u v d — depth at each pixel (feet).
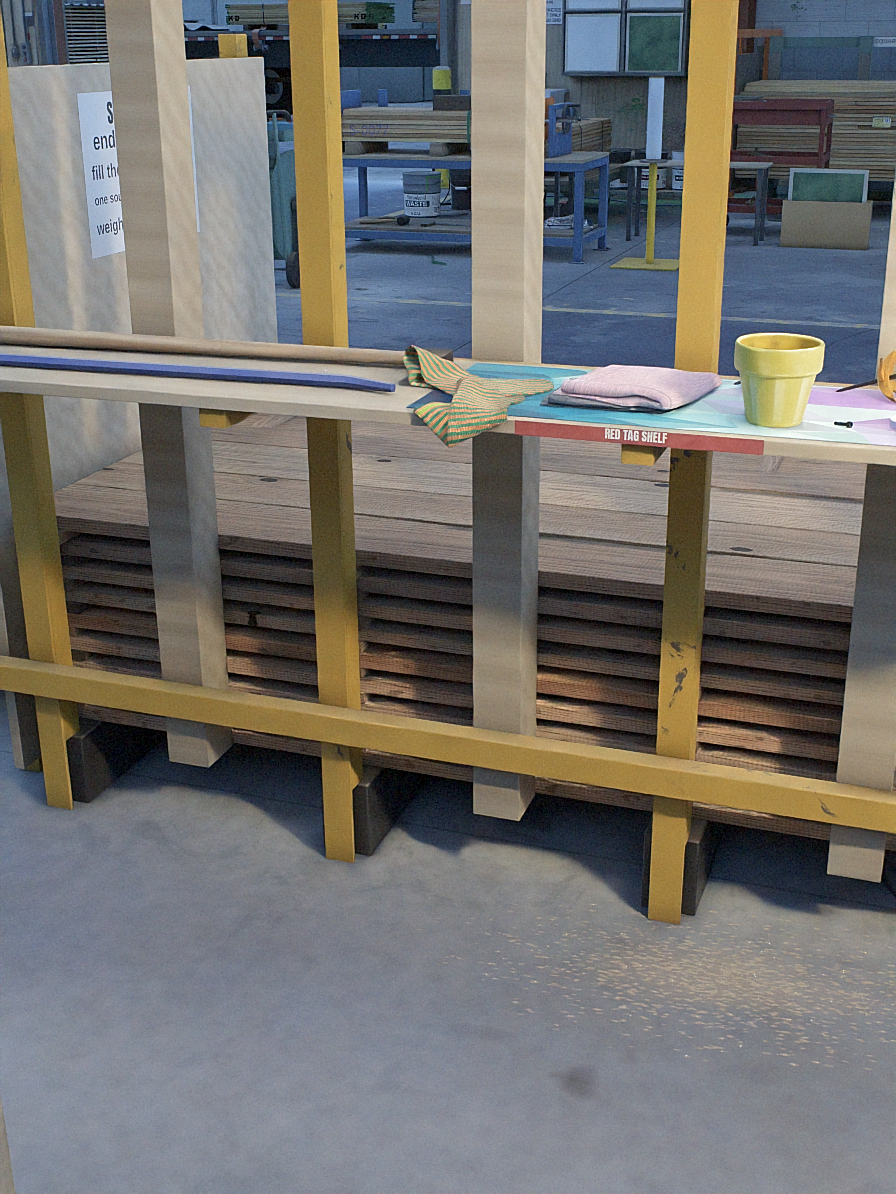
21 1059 6.719
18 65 49.939
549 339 22.343
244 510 8.605
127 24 7.006
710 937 7.580
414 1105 6.411
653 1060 6.677
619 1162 6.074
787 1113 6.339
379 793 8.381
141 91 7.101
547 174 35.937
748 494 8.813
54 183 8.639
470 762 7.628
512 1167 6.053
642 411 5.862
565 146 30.198
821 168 32.091
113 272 9.339
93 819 8.779
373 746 7.803
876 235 33.333
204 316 10.510
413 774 8.907
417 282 27.560
